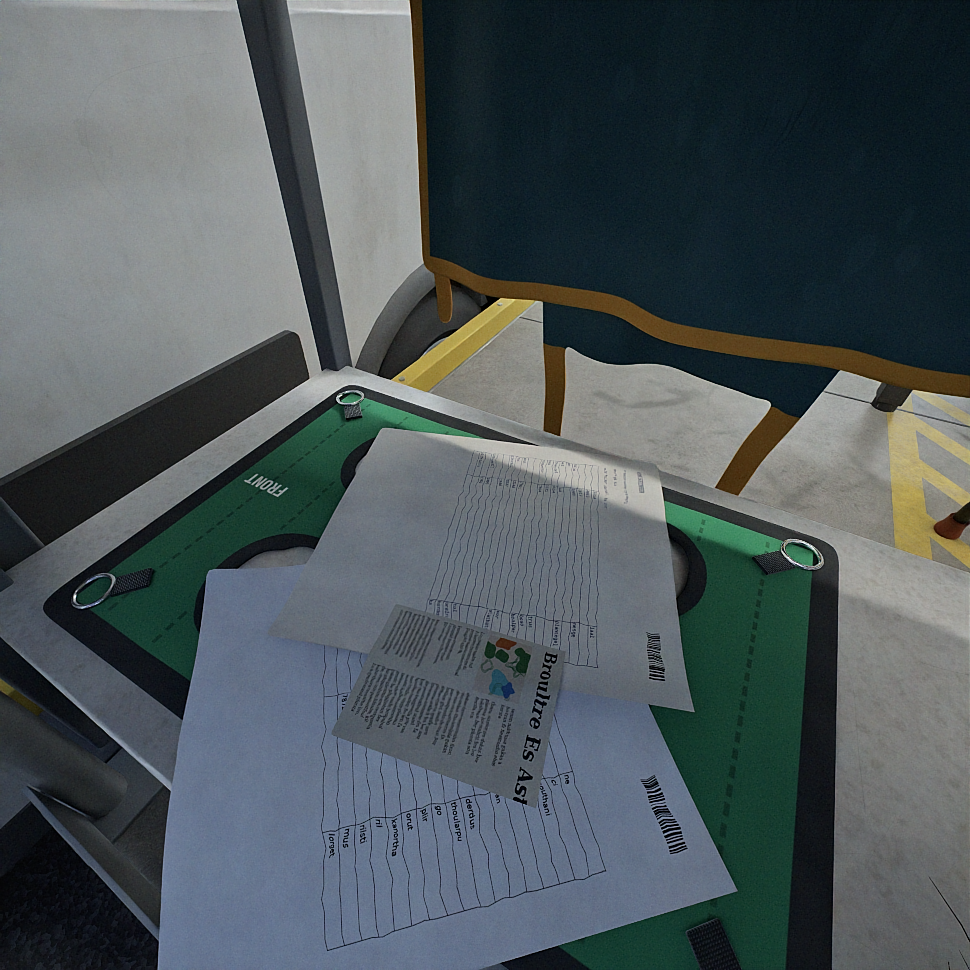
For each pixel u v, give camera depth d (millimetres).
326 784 278
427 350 1271
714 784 280
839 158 336
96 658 338
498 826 264
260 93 441
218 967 236
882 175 336
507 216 469
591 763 287
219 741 295
